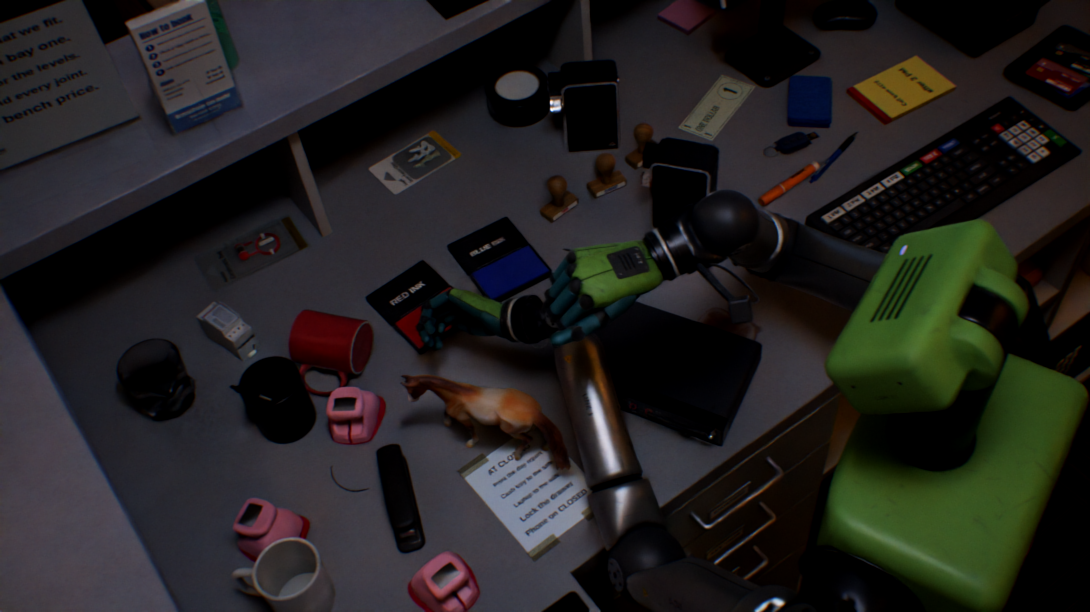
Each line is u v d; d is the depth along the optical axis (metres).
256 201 1.889
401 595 1.429
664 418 1.513
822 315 1.653
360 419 1.564
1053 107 1.882
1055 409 1.091
